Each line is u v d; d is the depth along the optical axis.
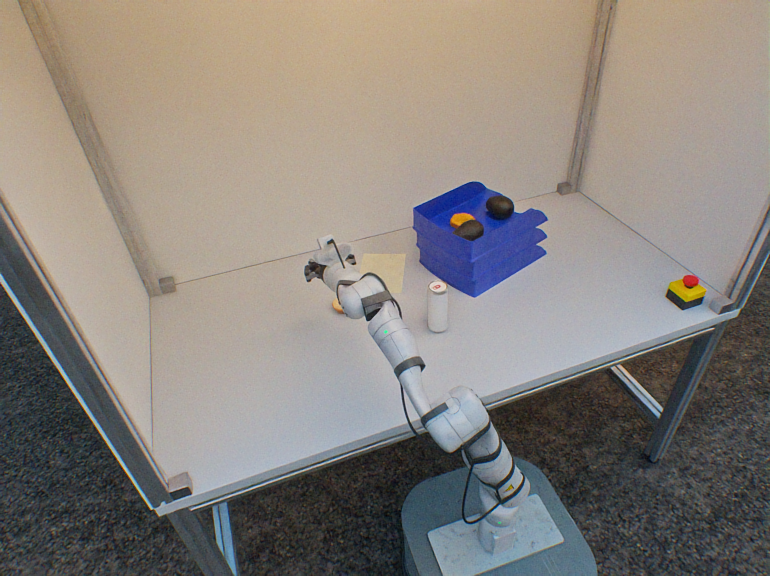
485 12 1.530
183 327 1.527
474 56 1.596
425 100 1.623
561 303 1.532
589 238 1.781
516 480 1.187
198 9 1.276
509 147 1.838
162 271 1.646
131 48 1.274
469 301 1.557
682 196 1.572
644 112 1.626
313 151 1.591
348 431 1.221
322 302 1.585
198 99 1.393
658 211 1.676
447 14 1.494
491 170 1.868
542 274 1.641
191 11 1.273
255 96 1.440
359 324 1.502
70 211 1.084
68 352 0.821
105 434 0.933
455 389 0.961
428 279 1.648
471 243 1.433
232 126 1.465
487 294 1.578
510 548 1.437
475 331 1.458
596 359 1.366
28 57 1.086
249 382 1.352
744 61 1.290
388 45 1.486
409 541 1.480
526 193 1.988
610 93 1.740
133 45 1.272
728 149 1.391
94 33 1.231
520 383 1.308
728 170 1.407
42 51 1.184
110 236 1.360
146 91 1.339
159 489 1.065
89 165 1.345
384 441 1.266
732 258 1.466
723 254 1.490
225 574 1.356
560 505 1.541
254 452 1.189
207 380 1.363
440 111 1.663
